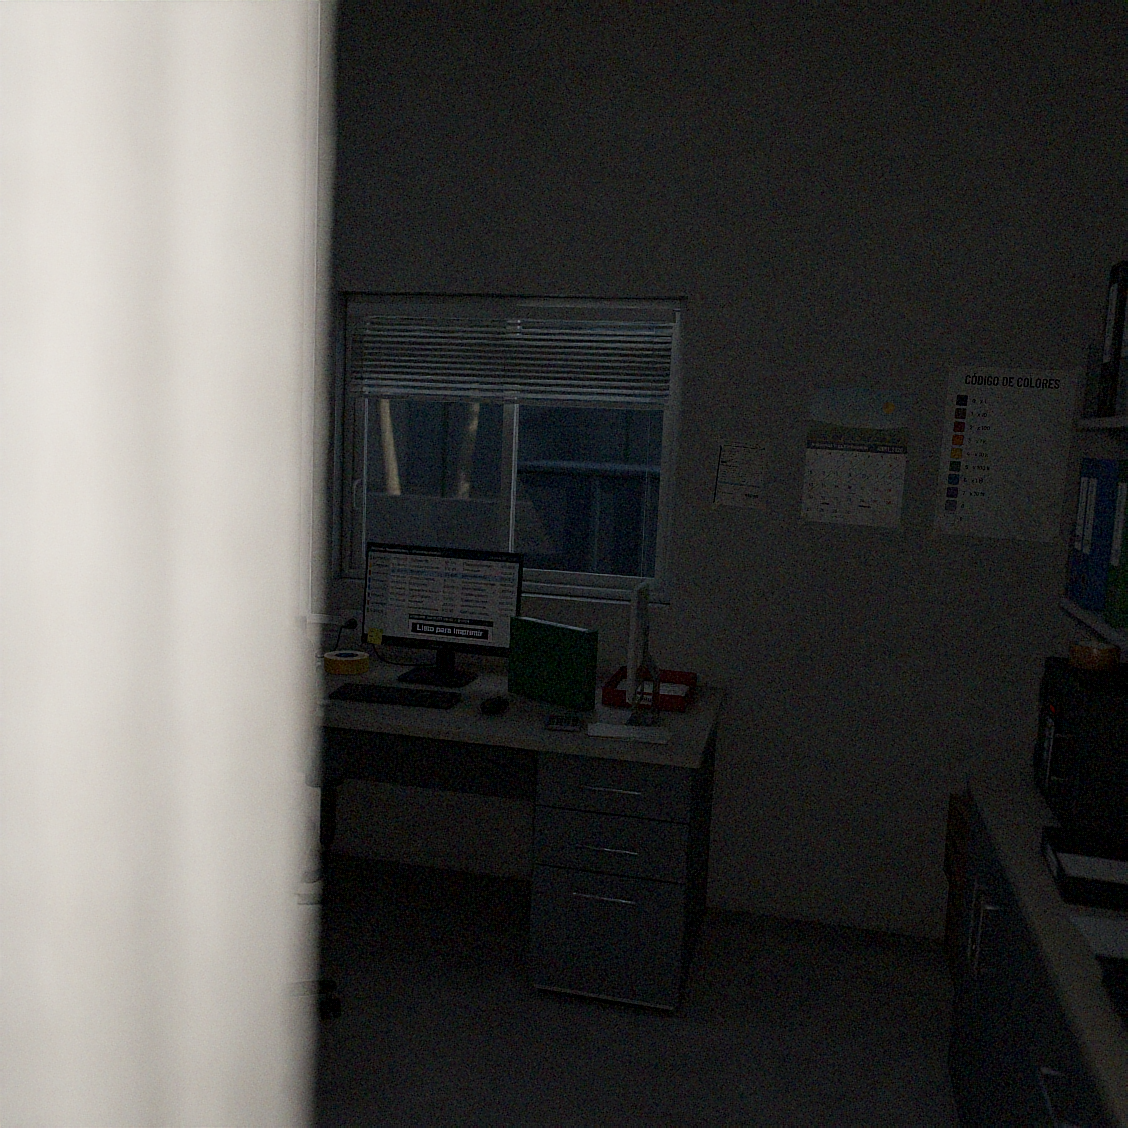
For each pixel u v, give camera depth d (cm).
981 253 320.4
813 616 343.0
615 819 286.0
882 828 345.1
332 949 320.9
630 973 289.6
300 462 30.1
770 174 331.8
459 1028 282.0
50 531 21.0
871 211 326.2
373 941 326.9
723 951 330.4
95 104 20.8
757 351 338.4
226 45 22.9
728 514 345.8
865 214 326.7
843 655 342.2
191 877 24.6
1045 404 320.6
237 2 23.2
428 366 366.0
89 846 22.2
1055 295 316.9
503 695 329.6
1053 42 310.0
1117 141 308.9
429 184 357.1
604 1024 287.0
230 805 25.3
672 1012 293.1
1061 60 310.0
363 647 380.4
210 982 25.0
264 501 25.9
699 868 321.2
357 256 365.6
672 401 357.9
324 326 371.0
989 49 314.1
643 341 348.3
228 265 23.6
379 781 374.4
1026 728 331.7
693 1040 281.3
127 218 22.0
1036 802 236.7
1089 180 311.6
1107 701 209.6
